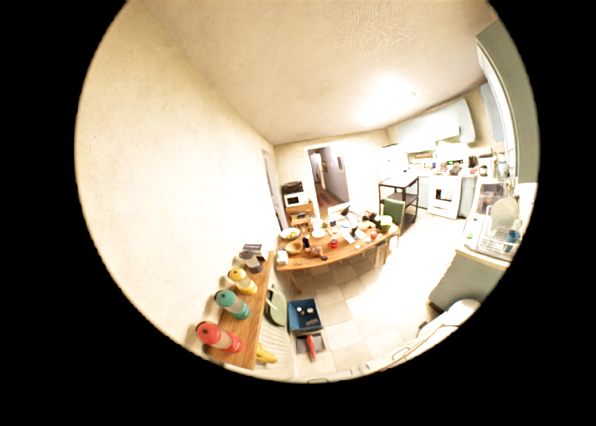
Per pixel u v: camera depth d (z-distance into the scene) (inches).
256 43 13.39
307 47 17.15
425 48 10.67
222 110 25.04
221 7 3.97
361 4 6.52
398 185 57.61
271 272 24.36
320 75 27.34
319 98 40.69
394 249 40.59
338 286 28.88
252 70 20.10
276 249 40.62
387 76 27.19
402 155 99.92
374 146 129.65
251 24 9.12
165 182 6.34
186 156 11.47
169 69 5.43
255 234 28.54
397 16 6.40
